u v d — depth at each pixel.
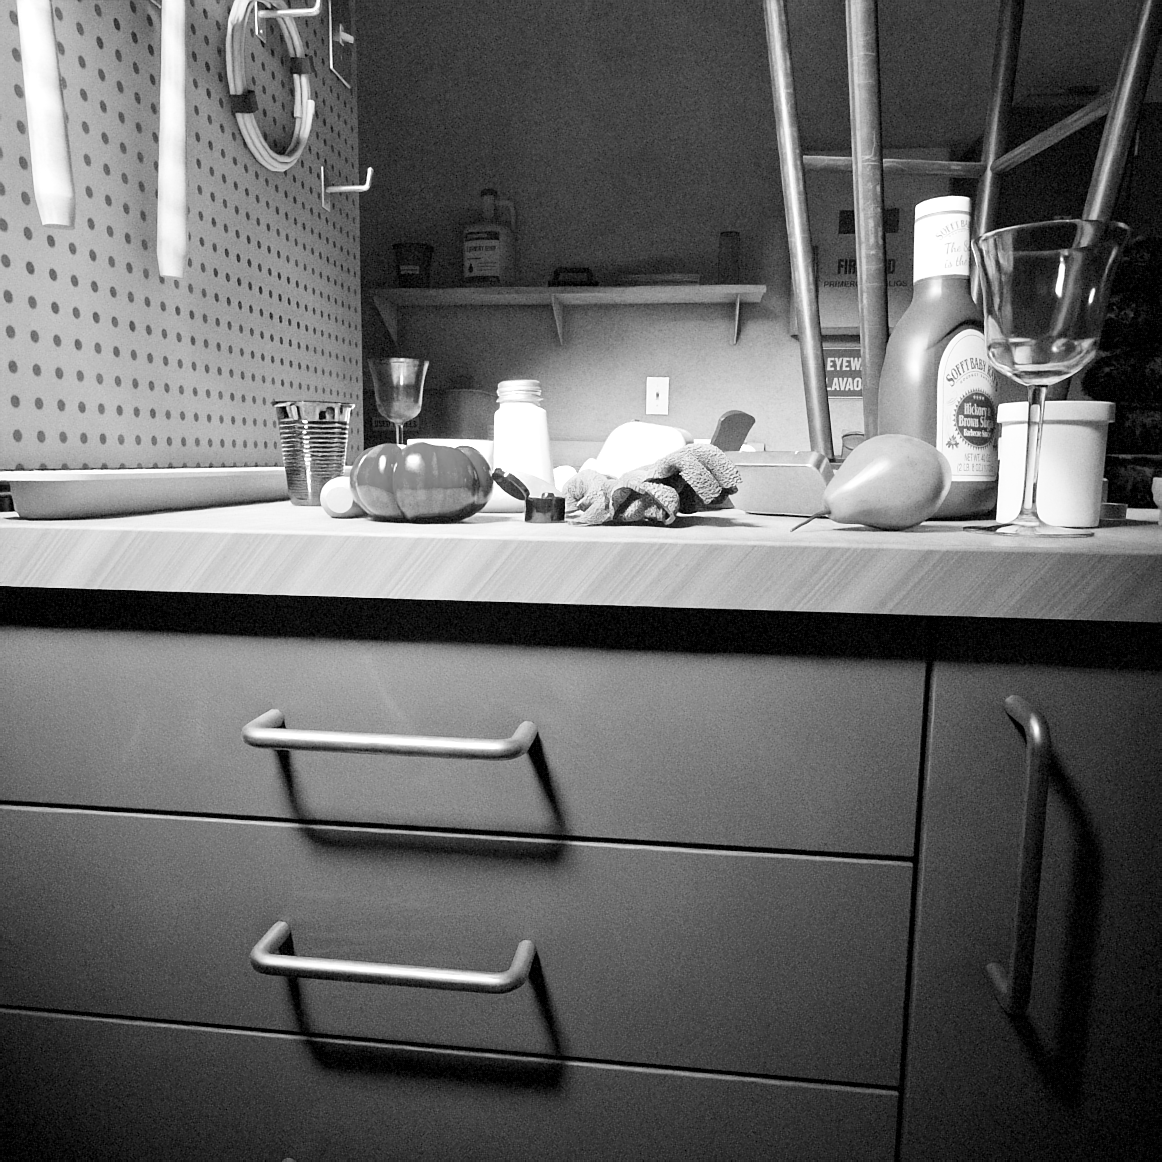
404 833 0.574
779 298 2.769
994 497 0.715
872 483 0.565
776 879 0.547
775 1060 0.562
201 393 0.949
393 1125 0.601
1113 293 0.975
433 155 2.840
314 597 0.562
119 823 0.597
